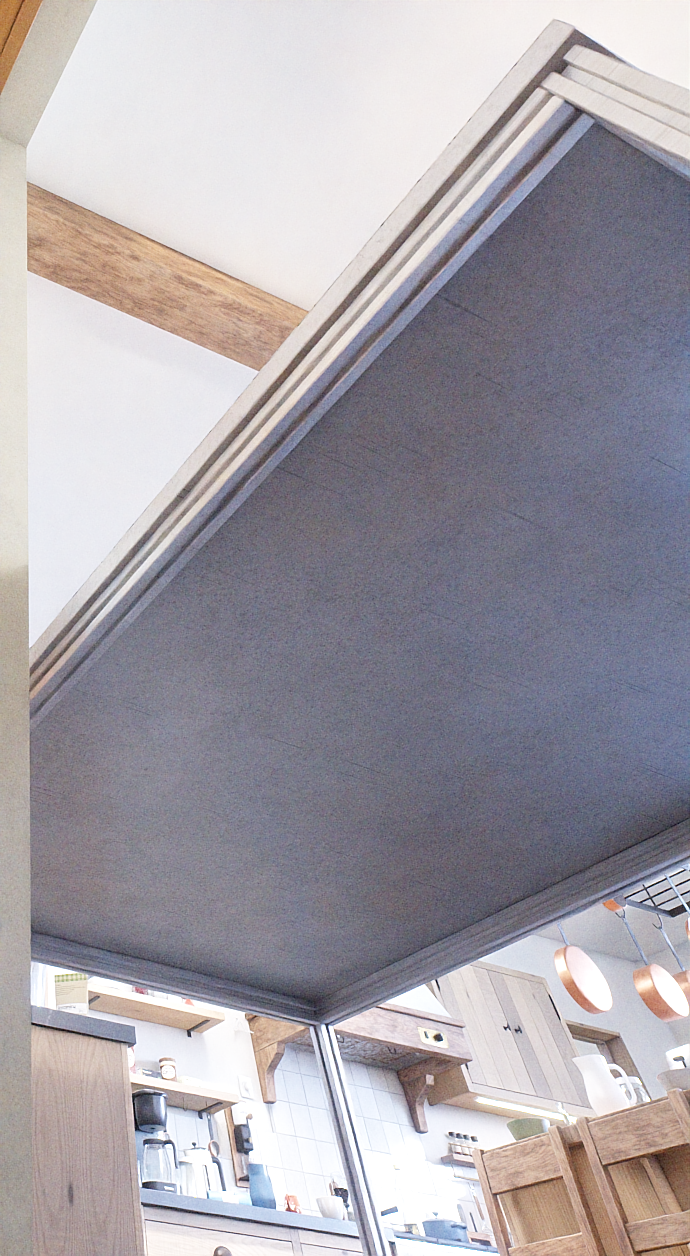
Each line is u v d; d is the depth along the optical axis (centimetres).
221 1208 322.7
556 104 62.6
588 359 80.2
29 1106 56.0
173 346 299.5
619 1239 228.5
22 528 101.5
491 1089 440.8
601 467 88.2
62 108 250.2
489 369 81.2
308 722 117.6
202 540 91.0
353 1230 336.9
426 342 79.6
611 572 97.6
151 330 295.8
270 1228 327.0
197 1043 423.0
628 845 135.2
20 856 69.2
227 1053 425.8
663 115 54.4
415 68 240.2
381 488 90.9
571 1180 245.1
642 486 89.5
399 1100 445.4
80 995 215.2
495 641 105.7
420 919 153.8
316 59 239.6
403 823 133.4
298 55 239.1
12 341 136.6
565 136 63.7
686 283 75.1
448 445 87.0
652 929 567.8
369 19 232.8
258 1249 320.0
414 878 144.3
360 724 117.5
